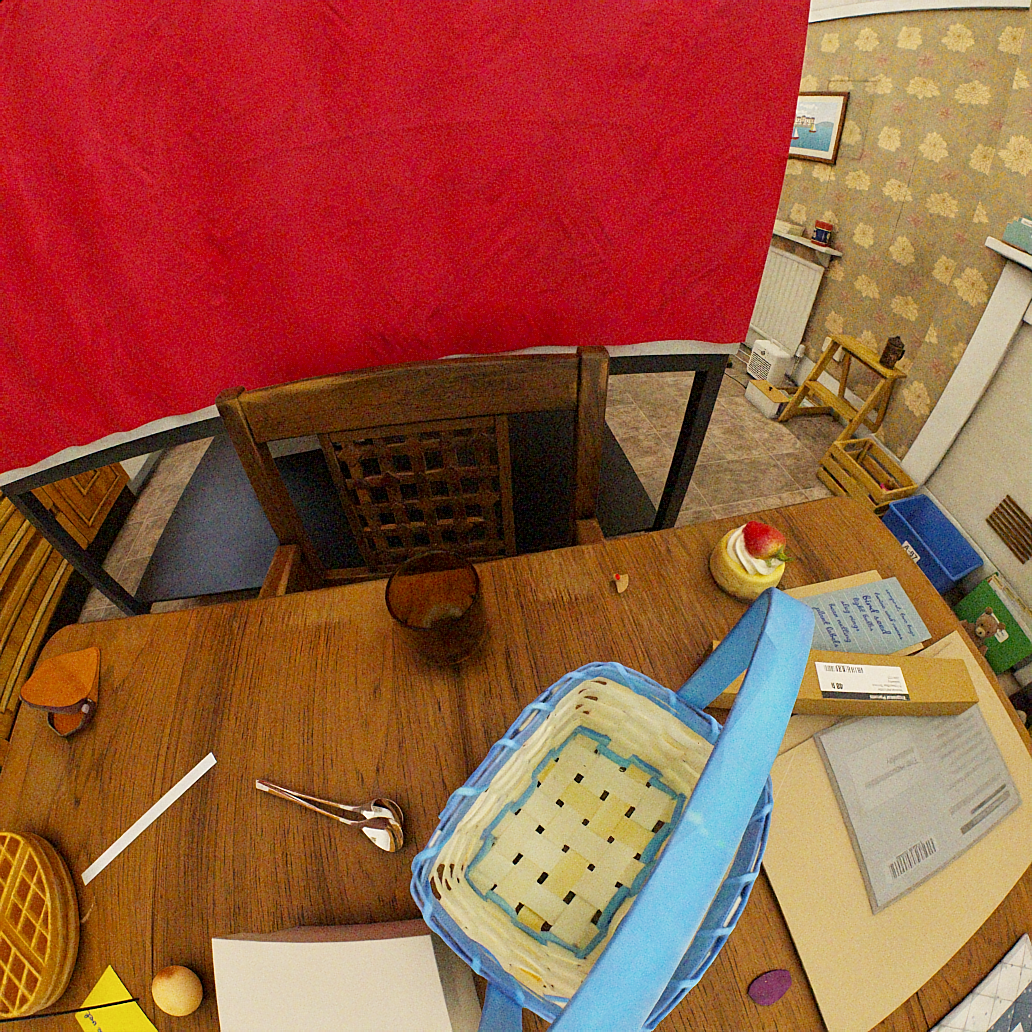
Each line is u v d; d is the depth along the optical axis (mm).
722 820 91
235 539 1142
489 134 395
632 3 276
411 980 129
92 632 356
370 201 429
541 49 324
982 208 752
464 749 307
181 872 209
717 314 636
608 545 454
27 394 429
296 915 206
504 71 339
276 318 505
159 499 1630
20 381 408
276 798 268
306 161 371
